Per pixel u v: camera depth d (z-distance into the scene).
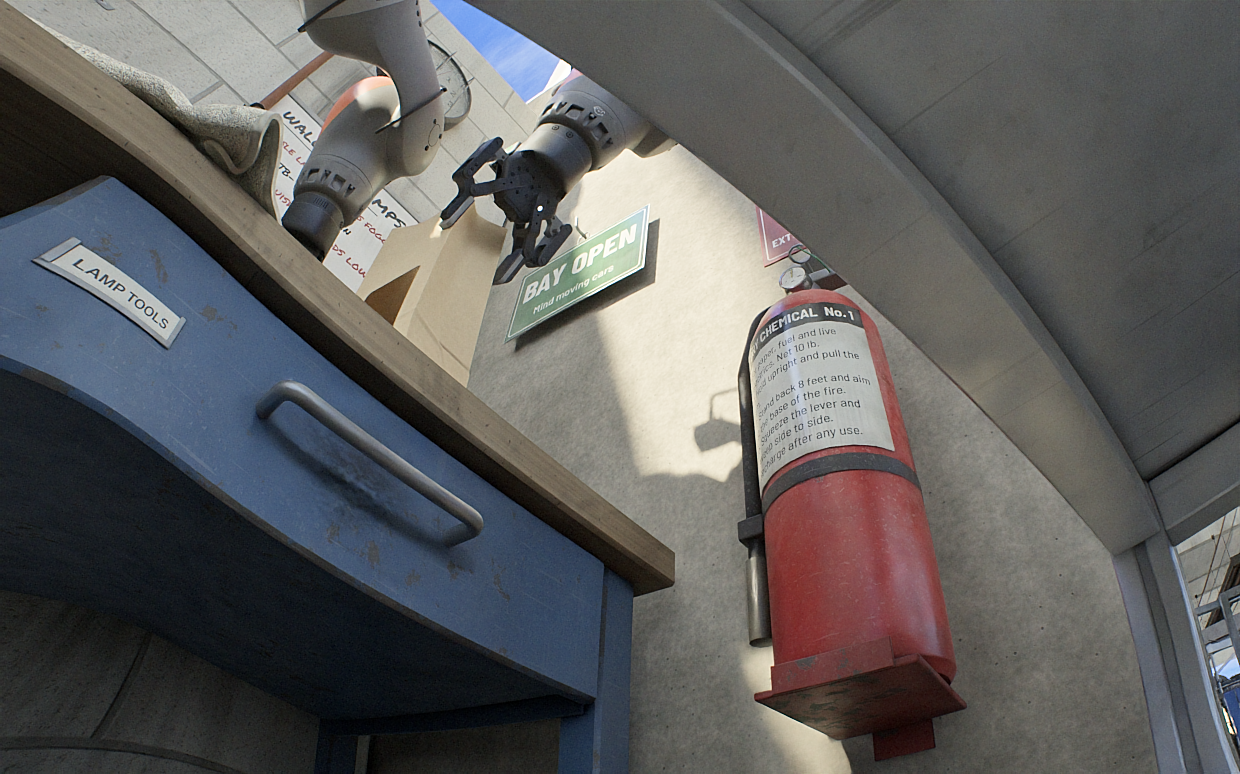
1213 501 0.308
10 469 0.280
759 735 0.557
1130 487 0.290
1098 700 0.415
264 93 0.947
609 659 0.559
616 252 1.119
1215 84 0.163
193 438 0.281
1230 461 0.305
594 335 1.057
